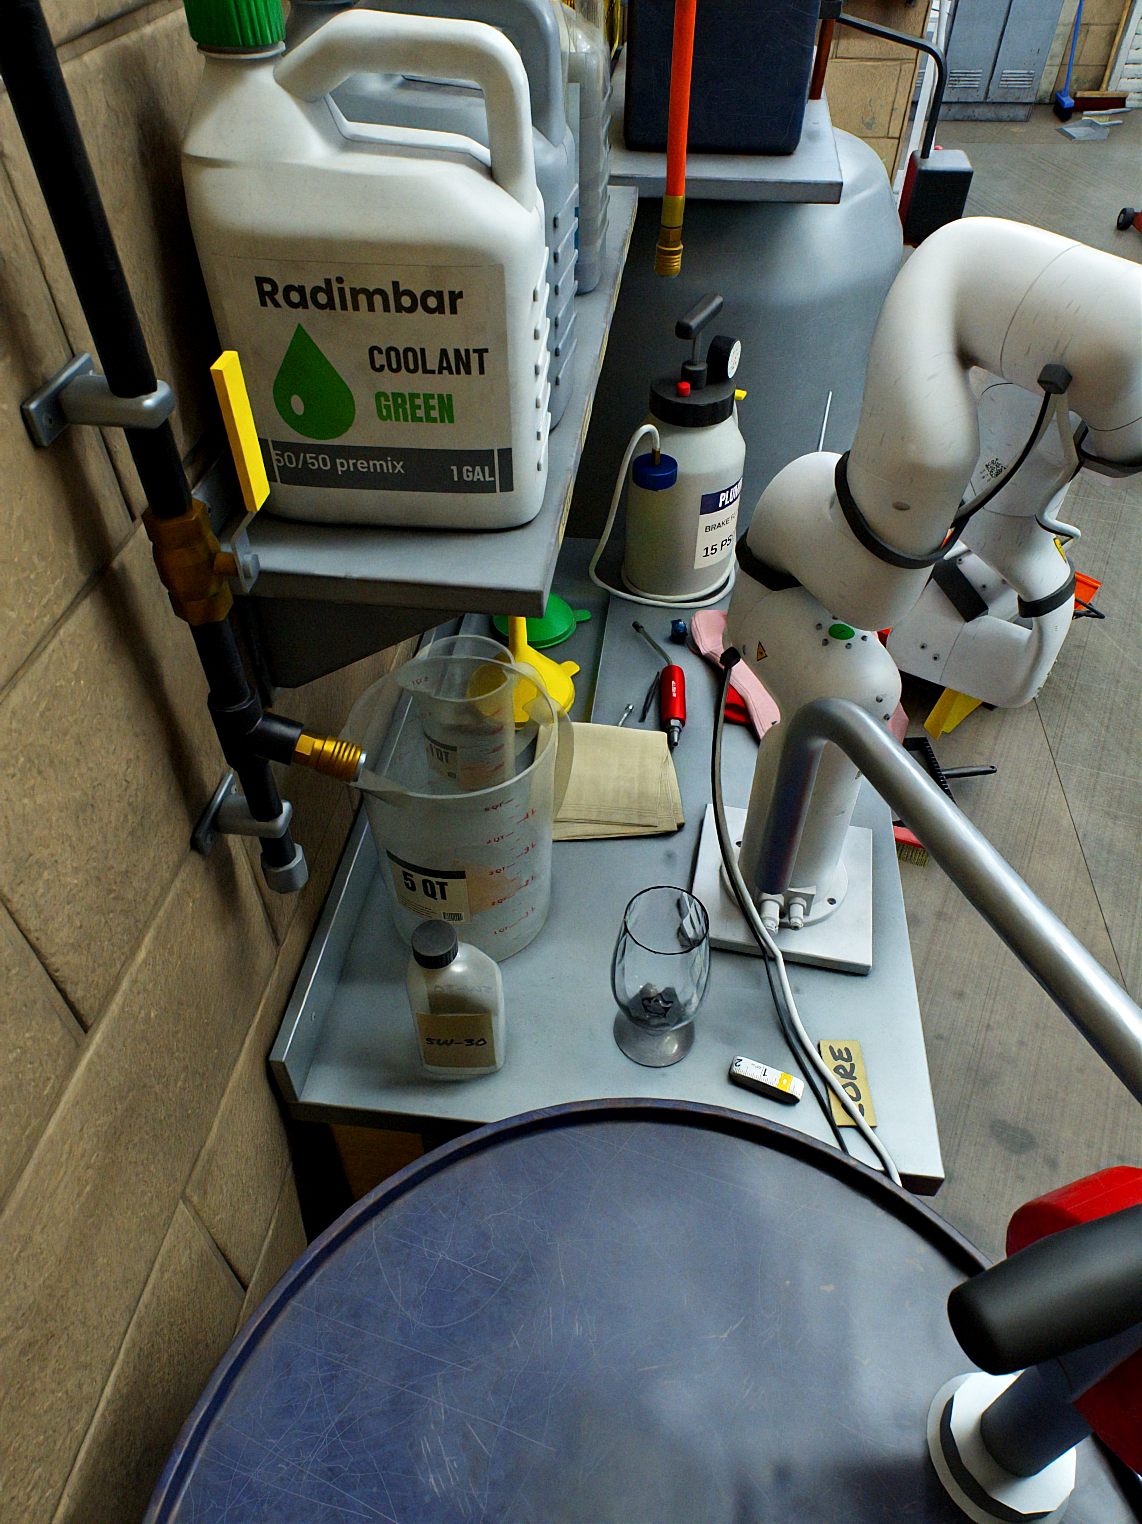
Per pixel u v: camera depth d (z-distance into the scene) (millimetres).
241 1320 853
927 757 2456
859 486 716
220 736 631
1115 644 2793
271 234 549
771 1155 745
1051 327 630
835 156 1287
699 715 1244
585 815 1113
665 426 1264
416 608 646
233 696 609
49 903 523
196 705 665
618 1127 759
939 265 666
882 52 3180
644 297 1398
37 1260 544
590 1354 652
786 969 985
